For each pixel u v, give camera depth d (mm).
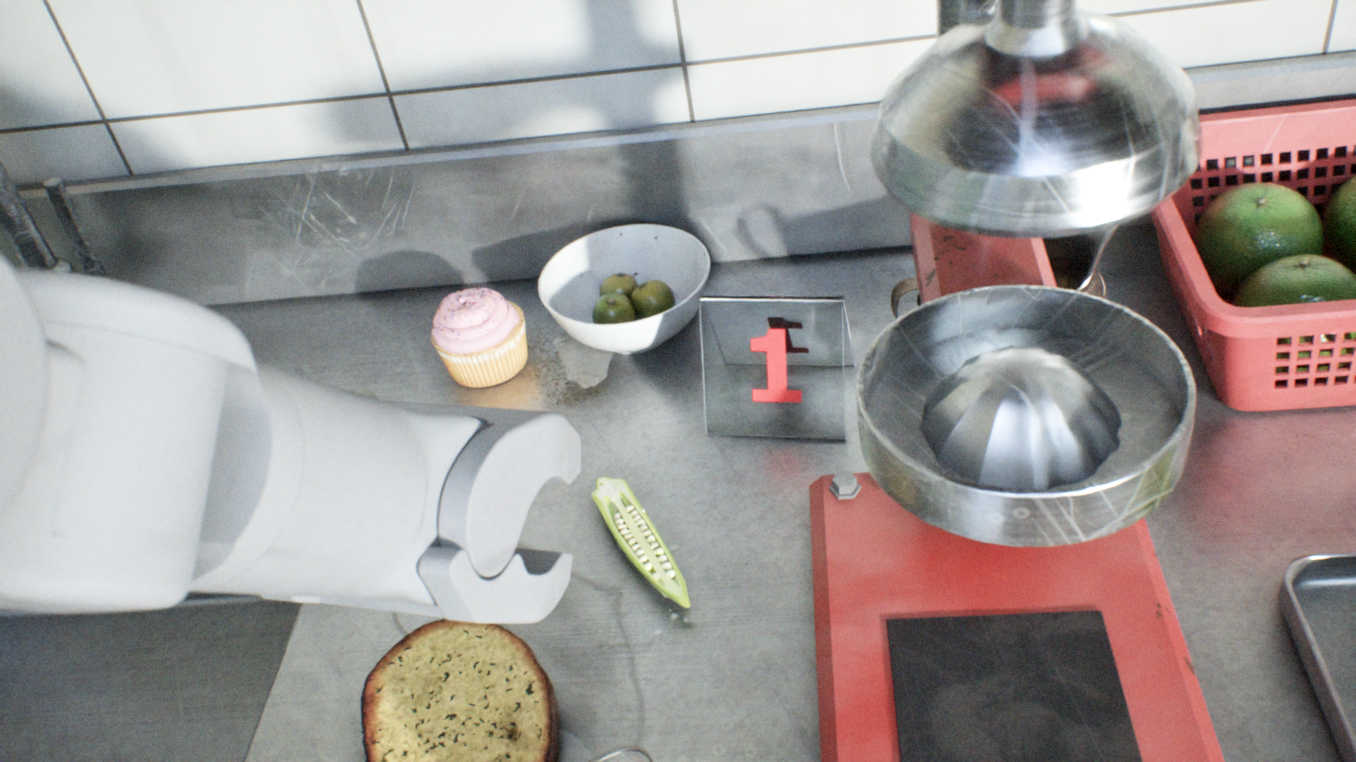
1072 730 544
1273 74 782
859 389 445
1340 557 599
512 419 444
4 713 930
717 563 674
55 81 841
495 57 814
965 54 356
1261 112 781
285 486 321
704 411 772
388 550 378
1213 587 620
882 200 851
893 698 569
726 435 752
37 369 240
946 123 348
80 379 266
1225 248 749
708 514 704
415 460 386
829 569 632
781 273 875
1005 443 425
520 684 606
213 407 296
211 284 924
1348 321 630
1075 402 428
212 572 317
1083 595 599
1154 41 788
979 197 343
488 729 590
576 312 842
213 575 319
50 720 918
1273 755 548
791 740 585
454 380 831
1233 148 788
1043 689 561
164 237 899
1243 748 553
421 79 827
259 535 319
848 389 770
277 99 842
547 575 464
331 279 916
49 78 840
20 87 846
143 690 928
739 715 599
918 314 477
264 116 851
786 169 839
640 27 796
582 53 810
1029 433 422
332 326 899
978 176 341
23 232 832
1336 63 778
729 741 589
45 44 824
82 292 269
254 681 919
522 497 437
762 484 716
